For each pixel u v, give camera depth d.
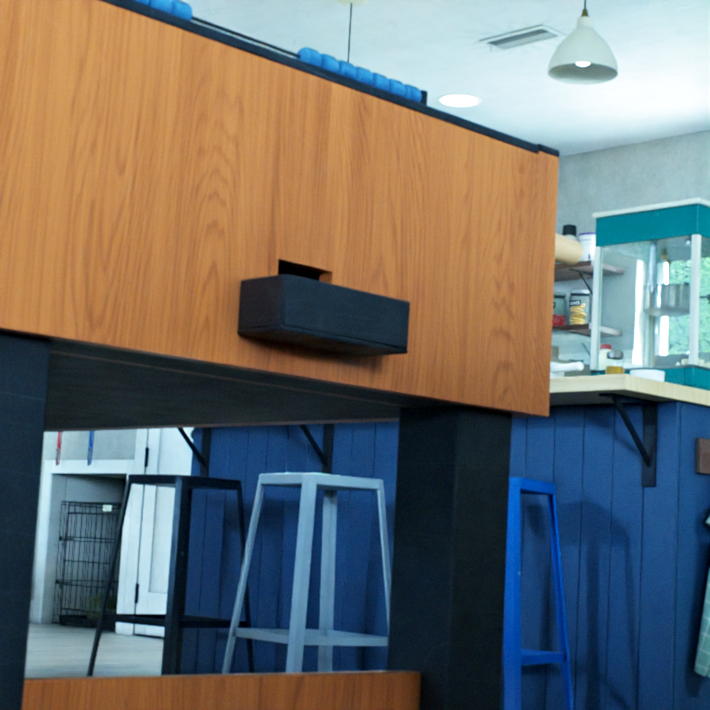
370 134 1.524
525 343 1.679
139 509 7.447
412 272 1.557
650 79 6.044
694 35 5.522
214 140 1.382
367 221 1.515
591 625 4.049
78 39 1.283
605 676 3.998
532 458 4.259
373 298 1.425
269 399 1.680
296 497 4.914
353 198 1.503
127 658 5.889
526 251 1.688
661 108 6.414
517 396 1.664
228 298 1.383
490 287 1.642
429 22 5.537
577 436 4.160
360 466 4.729
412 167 1.565
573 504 4.140
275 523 4.969
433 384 1.570
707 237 4.185
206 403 1.767
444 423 1.647
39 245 1.245
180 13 1.414
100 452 7.759
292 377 1.456
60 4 1.272
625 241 4.312
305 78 1.466
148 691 1.372
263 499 5.024
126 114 1.314
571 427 4.178
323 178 1.475
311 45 5.858
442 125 1.601
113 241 1.297
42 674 4.999
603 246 4.372
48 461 8.051
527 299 1.685
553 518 4.018
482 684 1.637
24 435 1.255
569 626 4.098
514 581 3.747
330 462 4.816
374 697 1.571
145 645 6.697
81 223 1.275
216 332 1.371
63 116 1.269
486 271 1.639
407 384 1.543
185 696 1.401
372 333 1.422
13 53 1.238
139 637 7.242
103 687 1.338
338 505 4.775
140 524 7.430
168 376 1.505
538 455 4.246
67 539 7.884
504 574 1.672
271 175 1.428
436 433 1.653
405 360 1.543
